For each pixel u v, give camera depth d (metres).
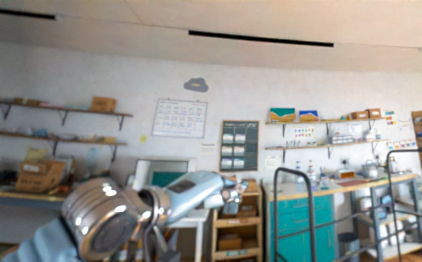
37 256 0.138
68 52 2.317
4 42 2.062
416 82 3.832
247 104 2.813
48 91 2.049
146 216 0.226
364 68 3.452
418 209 2.203
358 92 3.397
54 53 2.247
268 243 1.755
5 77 1.920
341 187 2.121
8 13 1.432
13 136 1.723
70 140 1.774
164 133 2.316
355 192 2.651
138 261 1.375
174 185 0.309
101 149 2.007
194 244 1.884
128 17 1.731
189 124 2.459
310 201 1.038
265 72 3.103
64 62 2.251
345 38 2.347
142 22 1.822
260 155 2.555
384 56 2.982
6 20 1.625
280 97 2.998
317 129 2.934
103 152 2.002
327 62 3.051
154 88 2.515
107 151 2.021
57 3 1.463
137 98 2.391
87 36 2.021
